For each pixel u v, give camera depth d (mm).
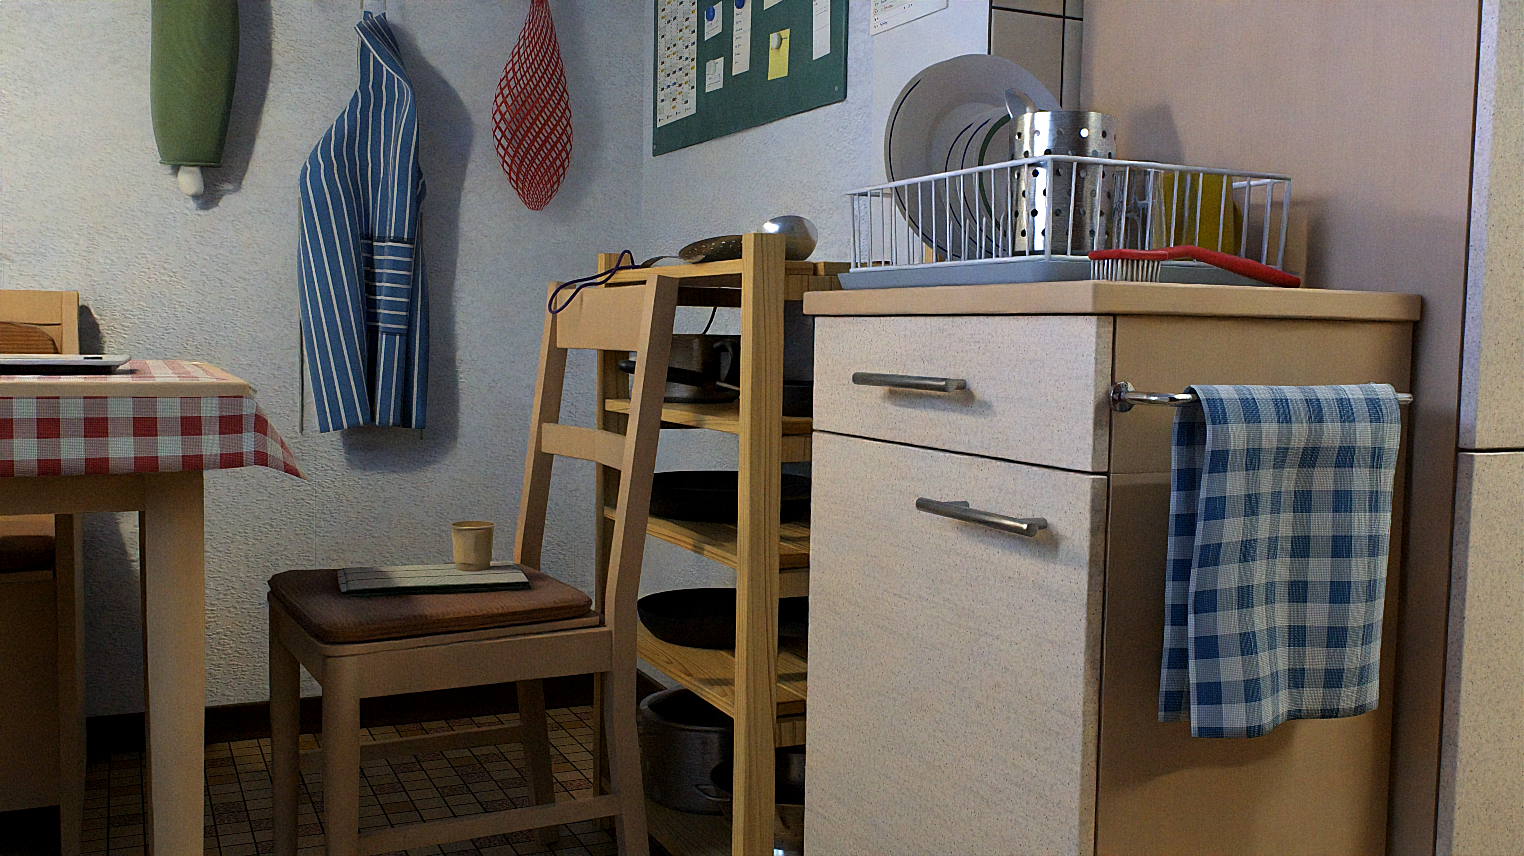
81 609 2361
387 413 2679
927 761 1456
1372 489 1240
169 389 1376
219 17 2475
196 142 2496
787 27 2294
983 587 1357
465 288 2819
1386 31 1393
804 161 2264
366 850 1669
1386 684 1377
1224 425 1163
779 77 2324
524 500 2129
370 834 1675
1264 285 1411
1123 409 1203
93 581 2567
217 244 2614
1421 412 1362
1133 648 1236
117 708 2600
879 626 1544
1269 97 1536
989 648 1349
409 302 2694
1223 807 1297
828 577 1654
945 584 1419
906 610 1491
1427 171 1352
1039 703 1276
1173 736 1264
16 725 2077
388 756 2048
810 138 2243
